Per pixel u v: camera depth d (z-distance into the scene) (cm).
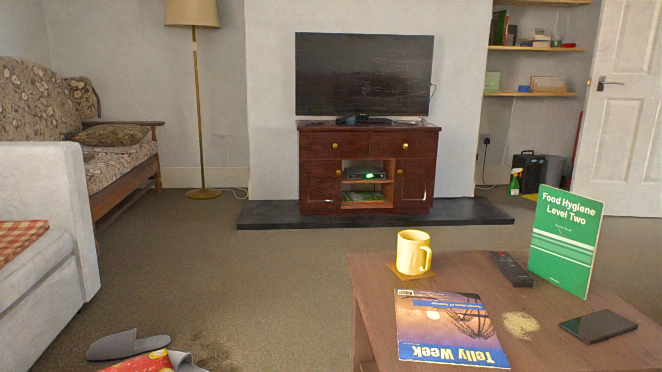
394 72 285.8
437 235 262.8
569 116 373.2
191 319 171.7
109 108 332.8
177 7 285.1
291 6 280.3
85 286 170.1
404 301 99.9
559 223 106.4
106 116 334.2
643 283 207.7
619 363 80.5
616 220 295.1
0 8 262.9
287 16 281.7
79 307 167.1
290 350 154.1
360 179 281.8
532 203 329.4
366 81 285.5
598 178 297.1
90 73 324.7
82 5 312.0
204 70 332.5
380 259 122.3
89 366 144.1
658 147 287.8
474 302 100.0
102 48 320.9
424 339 86.1
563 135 377.4
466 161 321.6
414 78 288.2
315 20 284.1
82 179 166.1
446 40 296.3
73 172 159.5
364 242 250.3
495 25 338.8
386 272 114.6
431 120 310.4
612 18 269.2
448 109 309.5
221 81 335.9
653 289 202.1
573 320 92.5
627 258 235.2
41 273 138.4
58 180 157.4
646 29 269.6
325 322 171.3
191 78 333.1
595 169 295.6
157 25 320.6
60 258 150.2
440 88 304.8
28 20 291.5
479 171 376.7
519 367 78.9
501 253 121.4
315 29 285.6
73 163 159.2
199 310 178.1
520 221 289.8
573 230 103.1
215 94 338.1
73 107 306.6
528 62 356.8
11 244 134.9
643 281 209.7
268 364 146.7
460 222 279.4
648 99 280.0
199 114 319.8
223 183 356.2
